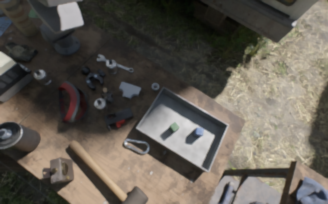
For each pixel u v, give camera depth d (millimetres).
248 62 1987
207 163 663
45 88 701
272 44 2145
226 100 1761
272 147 1632
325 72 2075
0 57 589
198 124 721
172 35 1995
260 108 1776
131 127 685
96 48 803
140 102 729
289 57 2097
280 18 1398
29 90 690
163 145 638
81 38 813
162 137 682
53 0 288
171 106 737
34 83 703
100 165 620
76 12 372
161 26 2027
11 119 642
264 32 1538
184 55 1908
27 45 753
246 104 1773
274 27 1462
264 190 1034
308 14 2448
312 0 1258
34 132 590
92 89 715
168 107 733
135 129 684
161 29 2009
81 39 811
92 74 721
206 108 757
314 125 1780
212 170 662
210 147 691
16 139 511
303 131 1738
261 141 1641
